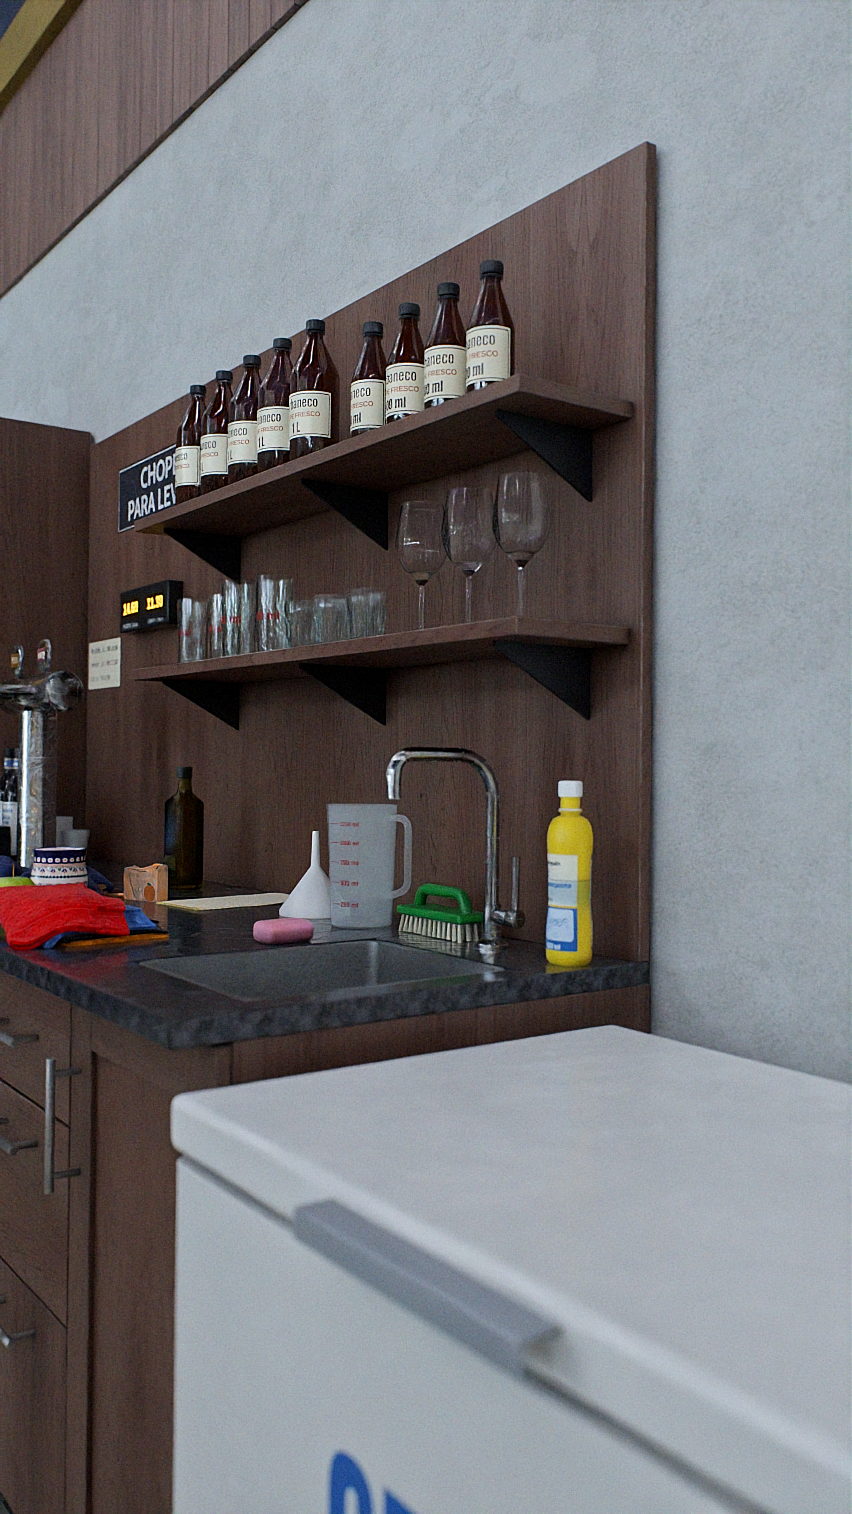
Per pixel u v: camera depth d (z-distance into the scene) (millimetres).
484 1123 1091
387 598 2096
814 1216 874
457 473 1941
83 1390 1540
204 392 2475
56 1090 1633
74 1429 1564
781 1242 826
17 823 2683
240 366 2548
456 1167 972
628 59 1688
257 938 1742
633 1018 1603
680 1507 650
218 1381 1085
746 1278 767
